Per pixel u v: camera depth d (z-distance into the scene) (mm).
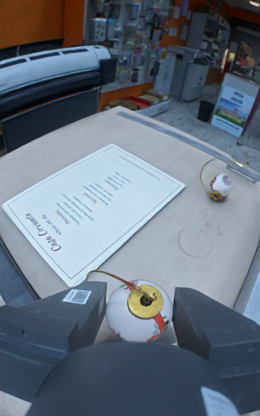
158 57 2413
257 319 206
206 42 3628
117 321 119
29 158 451
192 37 3448
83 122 590
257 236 364
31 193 369
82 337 78
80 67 1427
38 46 1424
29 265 282
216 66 4893
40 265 285
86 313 91
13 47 1229
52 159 454
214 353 57
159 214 376
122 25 1800
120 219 351
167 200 392
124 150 490
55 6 1399
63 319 71
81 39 1662
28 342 60
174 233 351
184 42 3575
